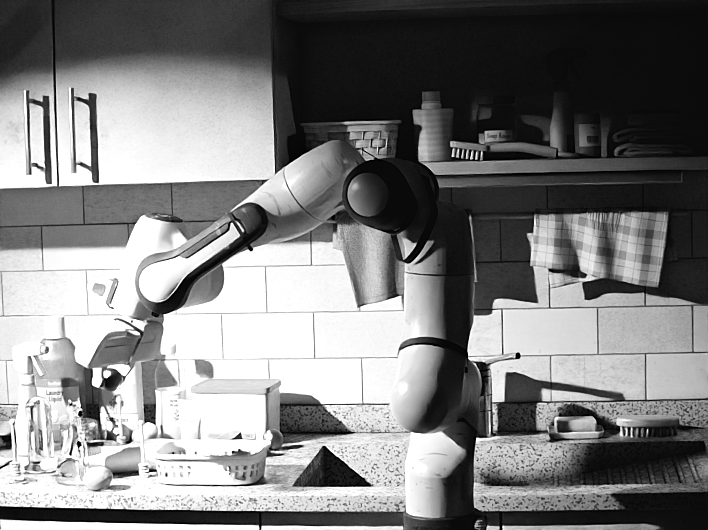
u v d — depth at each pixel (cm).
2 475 288.6
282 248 324.3
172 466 288.1
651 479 283.7
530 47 315.0
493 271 318.8
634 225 305.5
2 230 332.4
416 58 318.4
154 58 294.8
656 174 291.6
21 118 299.5
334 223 317.5
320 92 321.7
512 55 315.7
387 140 302.3
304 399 326.4
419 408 230.0
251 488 273.9
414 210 233.8
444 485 238.1
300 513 269.7
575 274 312.0
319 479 306.2
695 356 314.6
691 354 314.7
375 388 324.2
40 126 299.1
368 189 232.2
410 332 237.3
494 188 317.3
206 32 293.0
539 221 308.4
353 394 324.9
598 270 307.3
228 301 326.9
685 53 310.8
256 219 242.7
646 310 315.2
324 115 322.0
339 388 325.2
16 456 288.7
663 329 315.0
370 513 268.0
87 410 332.0
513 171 293.4
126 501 271.8
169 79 294.8
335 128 301.8
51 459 285.8
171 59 294.4
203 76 293.8
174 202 326.6
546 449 306.2
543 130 316.1
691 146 312.3
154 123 295.9
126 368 268.7
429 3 292.8
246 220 242.8
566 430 309.4
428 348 234.5
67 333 332.3
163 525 273.3
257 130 293.3
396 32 318.5
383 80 319.7
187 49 293.8
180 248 245.9
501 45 315.8
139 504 271.5
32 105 298.9
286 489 272.4
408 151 320.2
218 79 293.5
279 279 325.0
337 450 311.9
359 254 314.4
